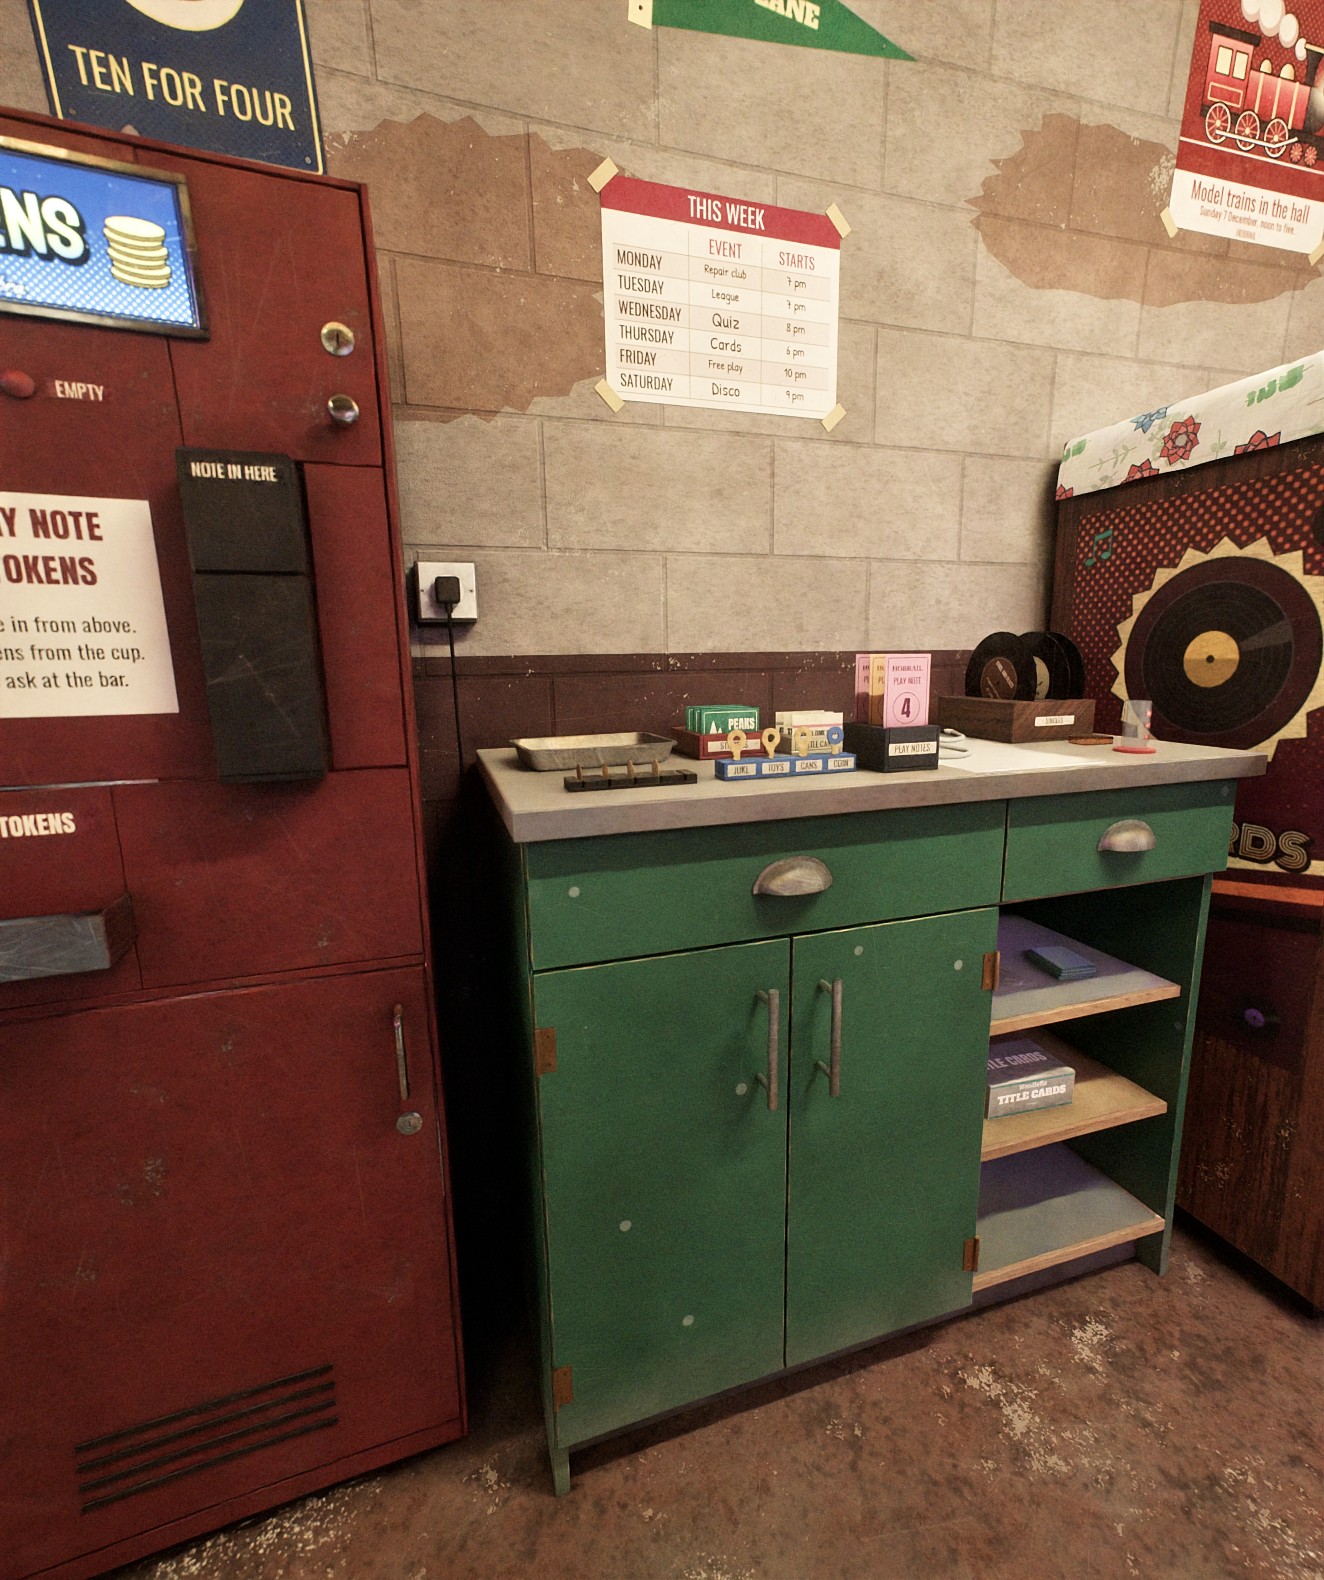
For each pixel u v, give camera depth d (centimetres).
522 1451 101.8
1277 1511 95.8
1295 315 165.1
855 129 127.7
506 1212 142.2
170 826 77.2
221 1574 90.4
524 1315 122.1
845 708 146.6
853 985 94.9
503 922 110.2
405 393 113.0
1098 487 138.4
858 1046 96.9
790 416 132.8
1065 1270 127.5
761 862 87.6
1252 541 116.5
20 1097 77.1
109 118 97.5
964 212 136.6
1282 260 161.3
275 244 71.5
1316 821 111.0
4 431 67.7
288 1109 85.8
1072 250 145.0
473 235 112.3
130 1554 89.3
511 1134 129.0
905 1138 102.3
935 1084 102.3
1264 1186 122.6
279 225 71.3
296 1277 89.5
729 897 87.1
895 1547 91.1
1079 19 137.2
